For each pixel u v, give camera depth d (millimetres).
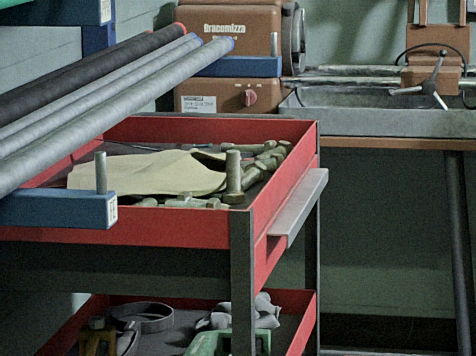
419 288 3895
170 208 1963
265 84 3393
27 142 1858
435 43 3547
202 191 2233
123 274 2029
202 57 2606
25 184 2301
